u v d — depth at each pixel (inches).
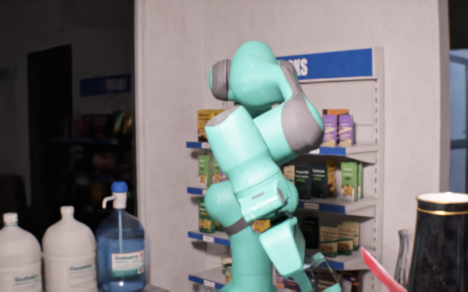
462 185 253.91
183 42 138.57
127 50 129.50
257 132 35.74
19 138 111.46
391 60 105.55
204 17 142.74
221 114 36.67
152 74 132.24
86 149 122.97
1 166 108.88
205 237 125.41
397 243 106.82
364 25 109.33
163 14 133.67
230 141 34.95
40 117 114.64
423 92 101.13
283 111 37.31
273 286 58.84
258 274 56.83
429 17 99.02
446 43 100.43
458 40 212.99
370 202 104.83
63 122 118.58
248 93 45.00
